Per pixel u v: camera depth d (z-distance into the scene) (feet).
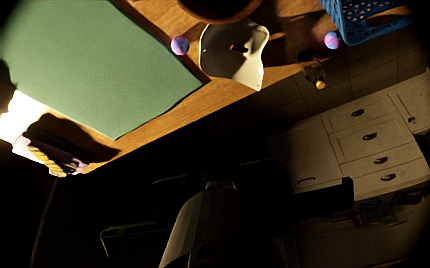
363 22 0.972
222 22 0.689
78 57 1.397
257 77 1.471
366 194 4.389
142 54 1.405
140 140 2.306
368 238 5.344
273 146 6.593
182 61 1.464
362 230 5.538
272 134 7.116
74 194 9.076
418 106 4.524
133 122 2.013
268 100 5.956
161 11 1.179
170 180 0.471
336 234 5.907
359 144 5.079
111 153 2.540
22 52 1.316
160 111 1.886
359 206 4.901
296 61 1.476
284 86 5.519
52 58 1.386
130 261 10.111
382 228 5.241
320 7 1.149
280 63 1.492
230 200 0.340
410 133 4.396
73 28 1.216
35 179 7.155
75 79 1.560
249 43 1.312
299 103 6.061
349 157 5.067
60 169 2.397
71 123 2.036
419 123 4.343
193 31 1.290
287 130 6.540
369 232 5.401
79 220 8.836
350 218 5.658
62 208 8.412
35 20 1.137
